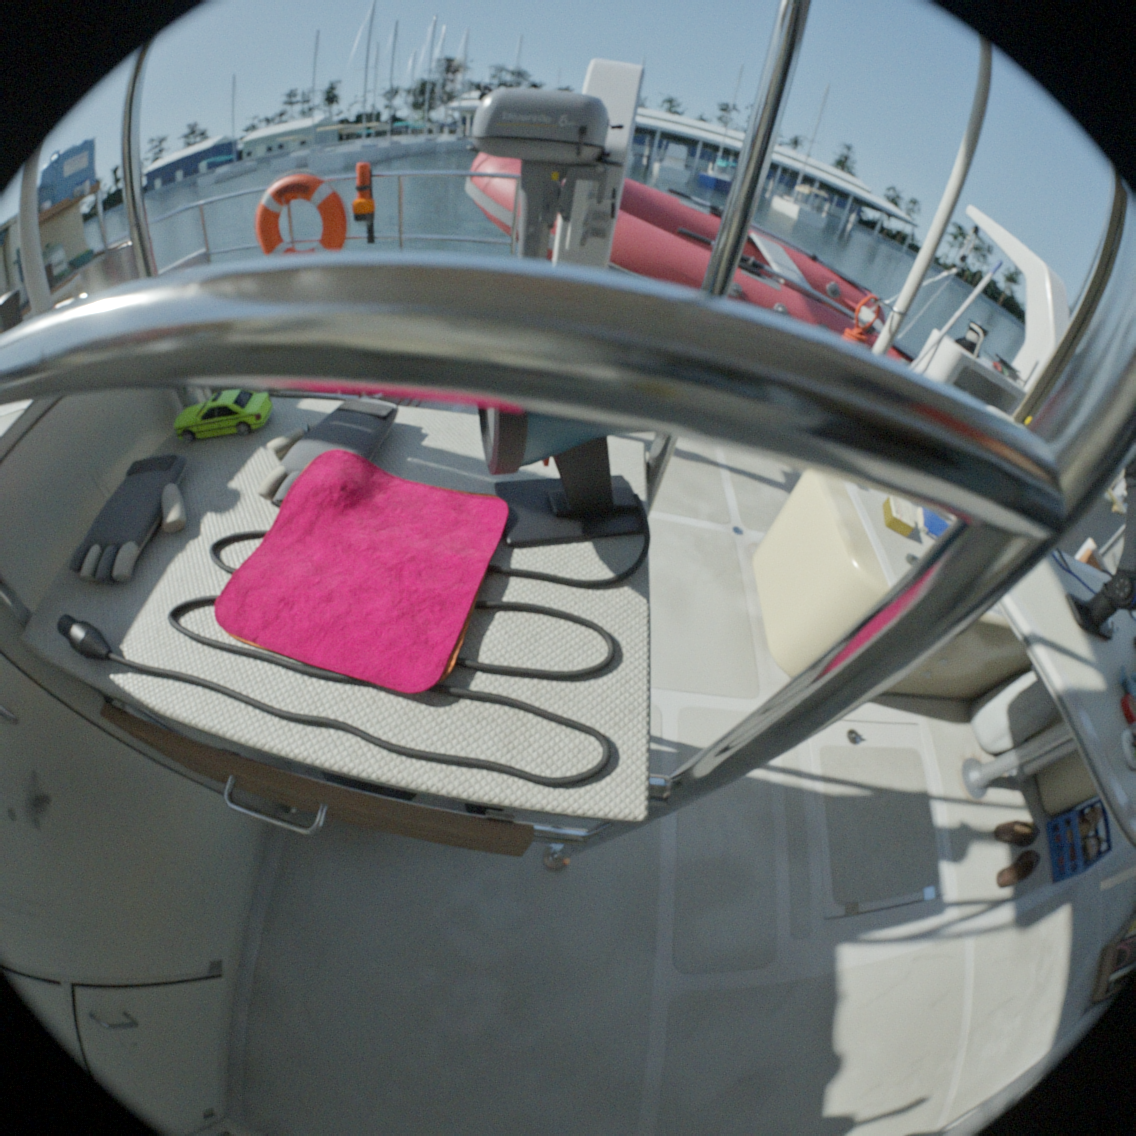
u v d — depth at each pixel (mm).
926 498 69
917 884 870
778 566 1293
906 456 62
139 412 385
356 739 257
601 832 450
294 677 273
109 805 358
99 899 296
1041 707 940
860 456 64
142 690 241
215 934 537
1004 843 925
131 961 310
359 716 266
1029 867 856
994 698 1114
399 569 326
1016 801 1021
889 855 925
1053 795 962
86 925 253
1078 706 419
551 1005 684
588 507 390
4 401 59
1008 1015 532
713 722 1128
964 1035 541
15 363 50
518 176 1423
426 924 755
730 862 907
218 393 395
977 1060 454
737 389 59
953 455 60
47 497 273
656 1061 615
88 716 351
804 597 1121
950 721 1203
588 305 55
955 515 74
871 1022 638
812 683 147
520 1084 563
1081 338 656
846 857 922
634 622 340
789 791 1027
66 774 294
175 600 289
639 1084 578
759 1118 501
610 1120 517
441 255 56
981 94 289
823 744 1120
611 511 401
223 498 361
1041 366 1371
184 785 521
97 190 648
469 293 55
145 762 439
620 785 264
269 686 266
